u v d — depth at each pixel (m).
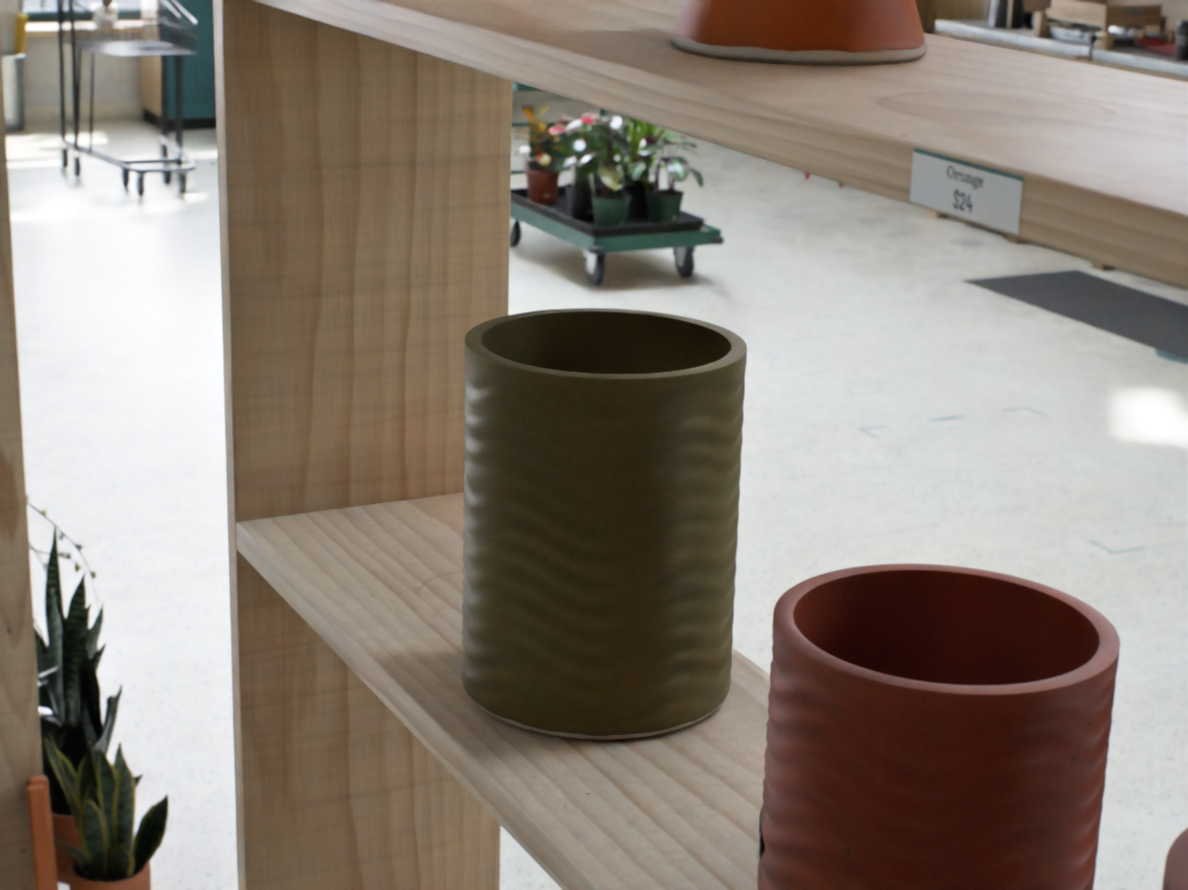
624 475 0.974
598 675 1.004
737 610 4.940
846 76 0.764
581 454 0.971
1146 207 0.533
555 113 12.538
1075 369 7.153
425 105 1.286
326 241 1.281
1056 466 6.092
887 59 0.801
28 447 5.989
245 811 1.368
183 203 9.531
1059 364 7.211
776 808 0.805
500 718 1.031
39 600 4.876
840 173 0.656
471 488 1.024
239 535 1.302
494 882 1.476
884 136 0.633
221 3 1.212
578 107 12.806
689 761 1.000
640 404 0.965
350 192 1.280
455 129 1.299
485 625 1.026
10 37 11.431
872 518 5.603
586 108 12.775
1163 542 5.484
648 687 1.012
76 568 3.909
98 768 3.225
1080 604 0.825
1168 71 8.171
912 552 5.357
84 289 7.867
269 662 1.345
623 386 0.960
